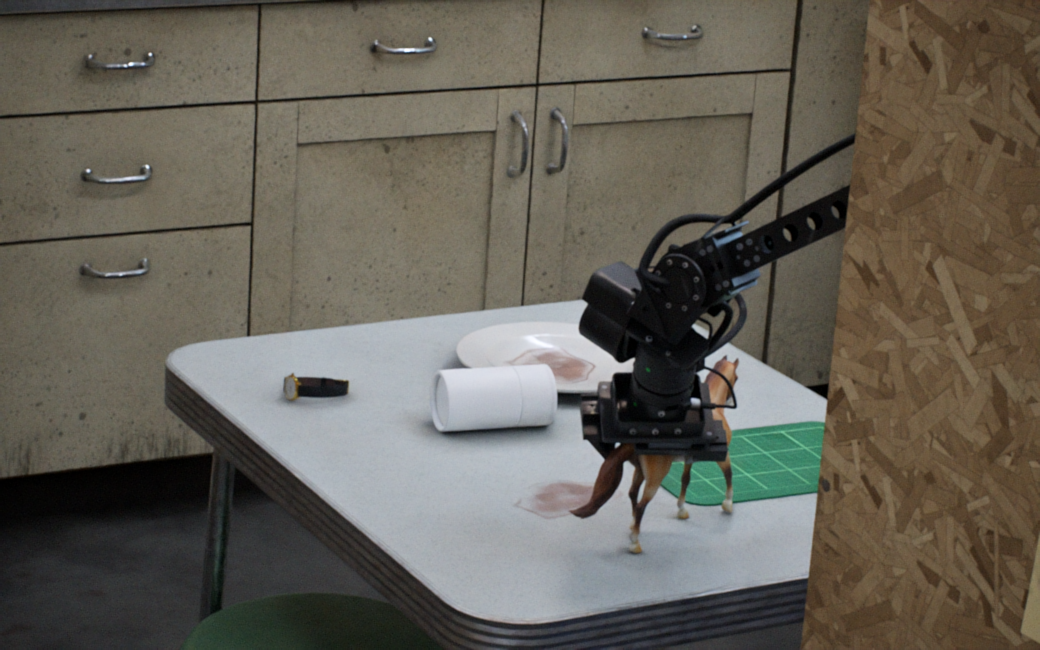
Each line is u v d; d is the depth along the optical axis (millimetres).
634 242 4834
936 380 1447
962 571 1442
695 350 2542
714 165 4861
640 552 2685
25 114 4563
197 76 4346
